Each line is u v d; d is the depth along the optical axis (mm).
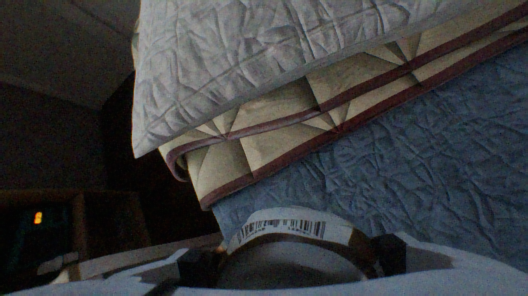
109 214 1278
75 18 1116
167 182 1222
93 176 1395
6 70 1215
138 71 271
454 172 240
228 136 322
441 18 183
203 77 210
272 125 306
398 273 68
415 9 166
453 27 232
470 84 253
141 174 1331
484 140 235
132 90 1592
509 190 217
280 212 88
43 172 1124
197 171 370
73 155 1326
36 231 808
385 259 69
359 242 72
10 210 829
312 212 87
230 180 340
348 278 59
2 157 1041
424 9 167
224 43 196
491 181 223
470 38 232
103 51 1348
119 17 1245
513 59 242
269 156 328
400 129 281
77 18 1120
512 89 235
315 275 62
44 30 1116
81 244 851
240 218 344
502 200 216
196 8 206
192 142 329
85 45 1253
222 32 194
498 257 210
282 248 67
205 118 250
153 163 1302
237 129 311
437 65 258
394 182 269
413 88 267
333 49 200
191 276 76
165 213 1184
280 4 177
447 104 260
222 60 200
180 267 77
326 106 289
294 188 320
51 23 1101
